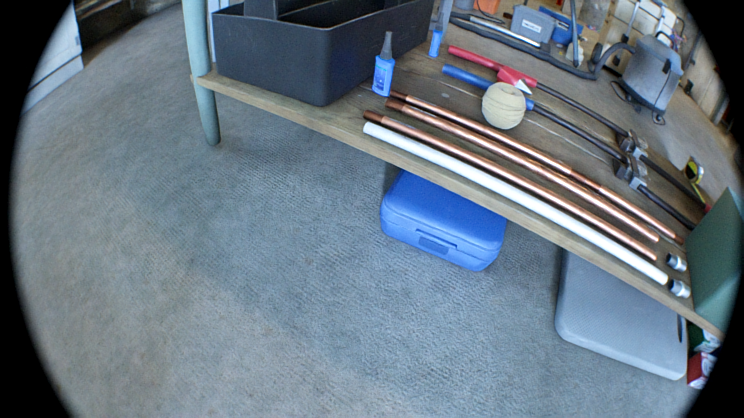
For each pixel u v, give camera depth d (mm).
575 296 495
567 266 540
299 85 478
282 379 392
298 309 465
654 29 1295
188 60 998
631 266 355
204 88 572
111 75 933
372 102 521
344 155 704
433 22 1078
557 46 1785
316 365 413
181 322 416
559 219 380
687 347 443
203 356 390
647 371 417
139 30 1331
